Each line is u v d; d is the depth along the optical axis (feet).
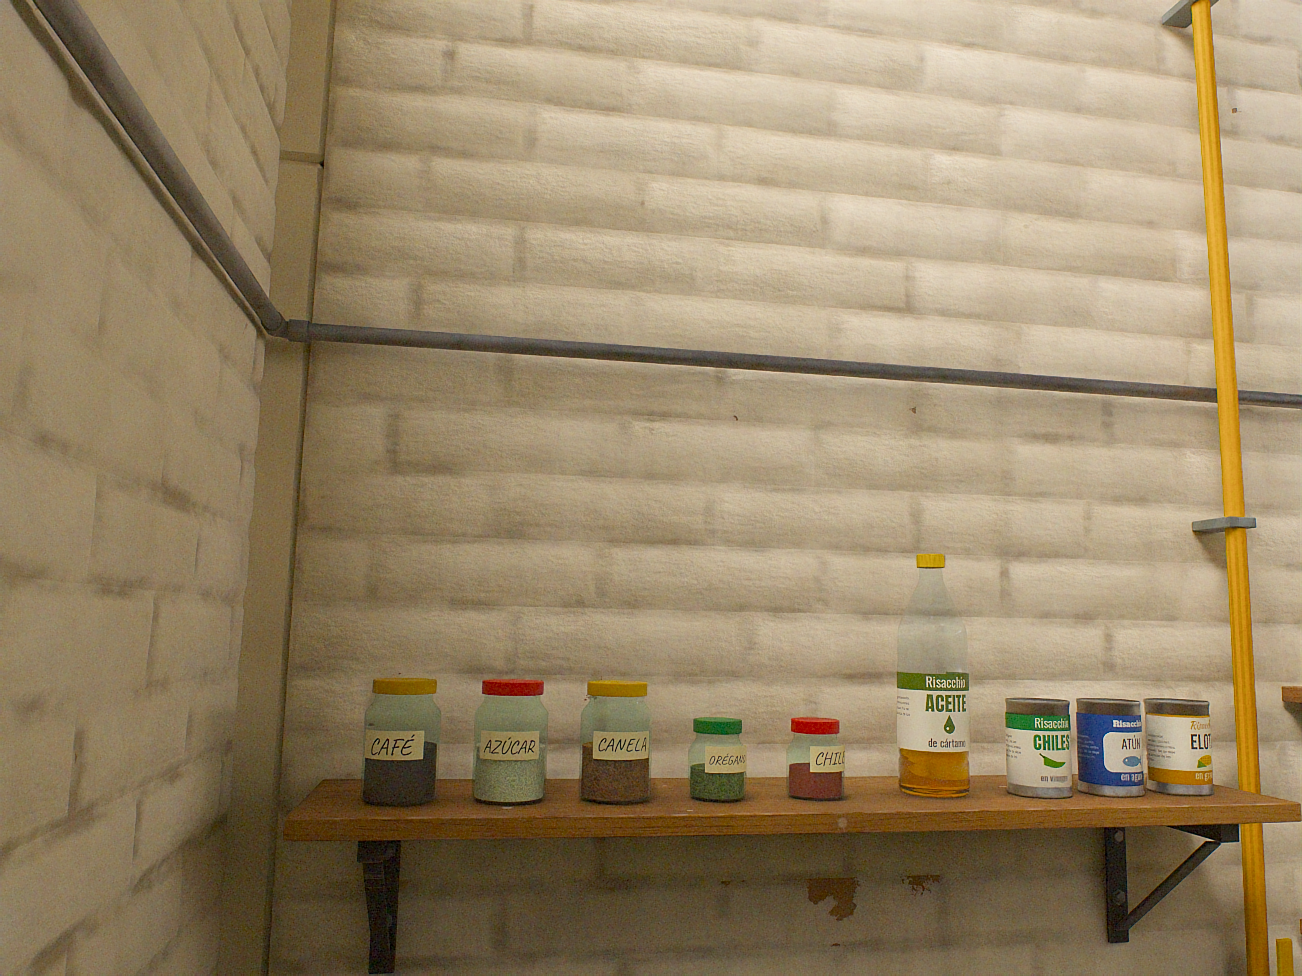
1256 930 4.171
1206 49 4.726
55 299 2.057
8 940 1.925
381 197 4.154
